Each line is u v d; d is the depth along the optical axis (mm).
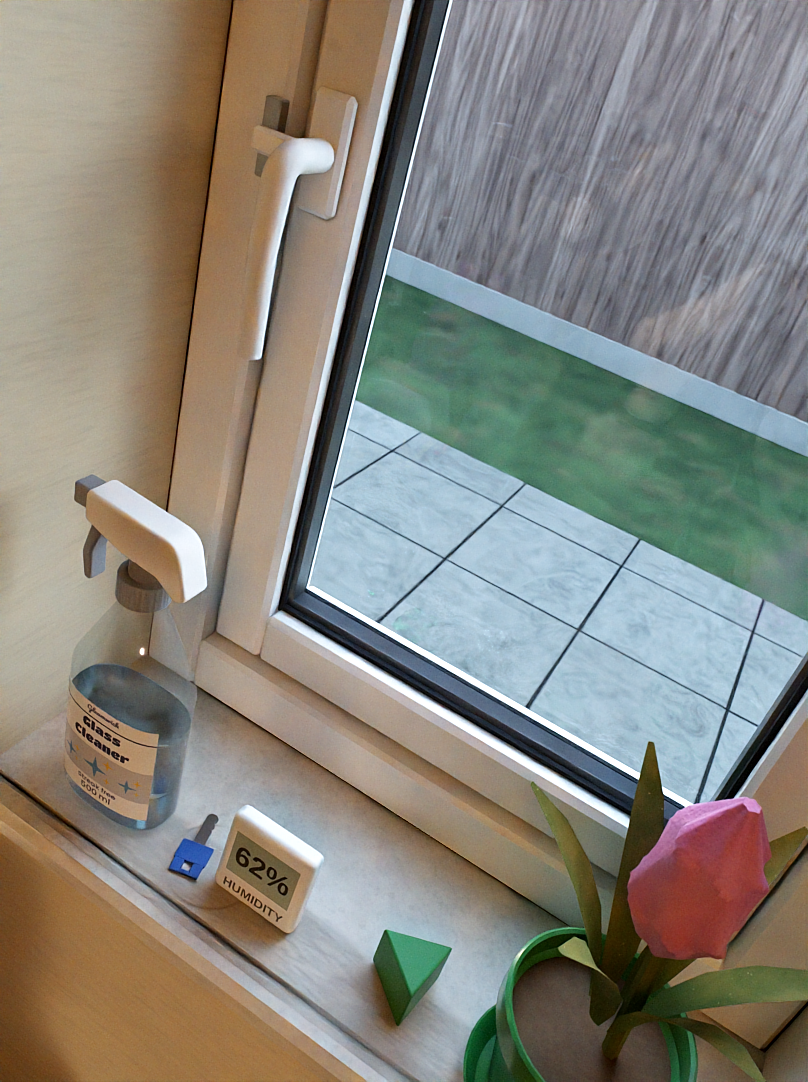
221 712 725
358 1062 527
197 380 612
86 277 500
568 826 454
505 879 650
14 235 445
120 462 606
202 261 572
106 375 553
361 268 552
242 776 678
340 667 667
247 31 497
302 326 568
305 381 583
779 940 554
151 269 544
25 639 604
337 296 552
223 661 711
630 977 484
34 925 699
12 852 670
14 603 576
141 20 452
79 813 617
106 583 658
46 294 480
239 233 550
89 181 470
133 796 593
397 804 676
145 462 631
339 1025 541
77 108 442
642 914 420
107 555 643
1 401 487
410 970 543
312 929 589
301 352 576
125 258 520
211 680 727
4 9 386
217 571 689
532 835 637
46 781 631
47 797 621
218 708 728
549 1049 482
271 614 693
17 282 460
